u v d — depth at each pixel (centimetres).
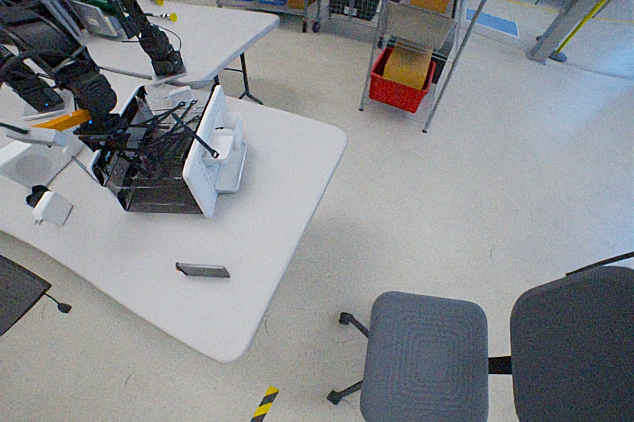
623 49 328.3
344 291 137.8
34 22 38.8
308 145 84.4
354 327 129.4
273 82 216.7
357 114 201.8
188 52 111.3
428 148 189.8
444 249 152.2
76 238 64.6
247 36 119.4
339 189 167.3
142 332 119.6
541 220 167.1
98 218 68.0
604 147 215.0
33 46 37.7
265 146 83.3
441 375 79.9
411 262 147.3
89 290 126.4
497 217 165.4
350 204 162.7
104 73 103.0
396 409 74.3
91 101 43.2
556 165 196.0
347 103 207.6
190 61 107.2
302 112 199.2
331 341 125.6
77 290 125.6
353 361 121.6
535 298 66.1
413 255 149.4
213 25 126.2
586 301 52.0
